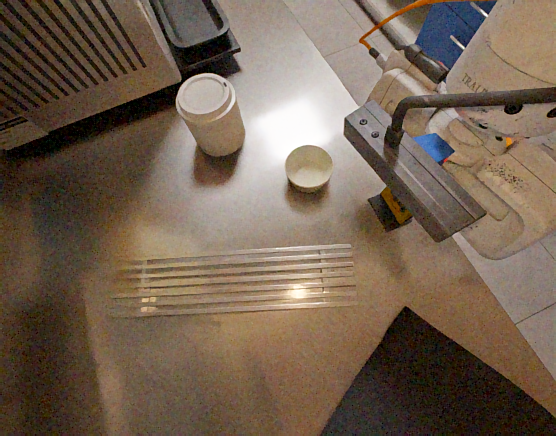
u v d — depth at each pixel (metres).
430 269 0.331
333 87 0.437
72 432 0.294
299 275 0.320
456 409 0.278
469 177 0.208
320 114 0.420
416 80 0.222
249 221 0.366
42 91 0.353
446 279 0.326
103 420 0.296
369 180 0.377
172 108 0.441
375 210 0.355
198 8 0.470
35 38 0.301
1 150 0.432
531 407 0.275
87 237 0.372
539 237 0.175
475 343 0.301
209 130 0.344
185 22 0.460
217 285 0.339
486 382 0.284
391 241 0.346
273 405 0.292
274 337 0.315
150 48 0.362
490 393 0.281
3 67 0.312
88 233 0.374
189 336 0.321
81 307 0.340
